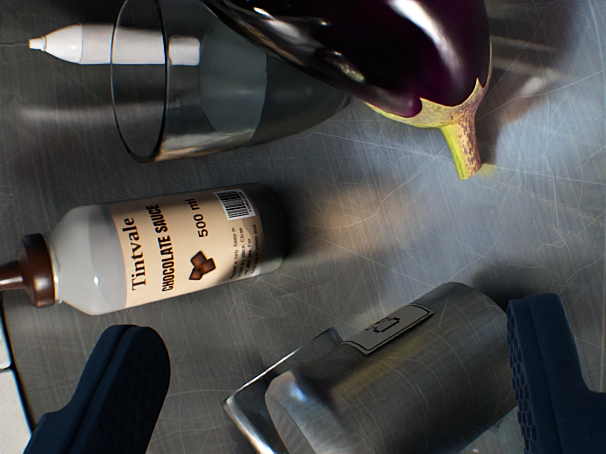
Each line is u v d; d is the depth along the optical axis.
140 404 0.110
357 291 0.324
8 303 0.319
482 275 0.254
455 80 0.199
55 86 0.379
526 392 0.088
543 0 0.209
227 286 0.432
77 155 0.379
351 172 0.312
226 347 0.416
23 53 0.367
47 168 0.361
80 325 0.348
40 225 0.348
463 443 0.204
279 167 0.367
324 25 0.164
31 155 0.355
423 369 0.198
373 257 0.309
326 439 0.174
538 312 0.100
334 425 0.178
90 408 0.096
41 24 0.381
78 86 0.391
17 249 0.333
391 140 0.285
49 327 0.334
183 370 0.388
